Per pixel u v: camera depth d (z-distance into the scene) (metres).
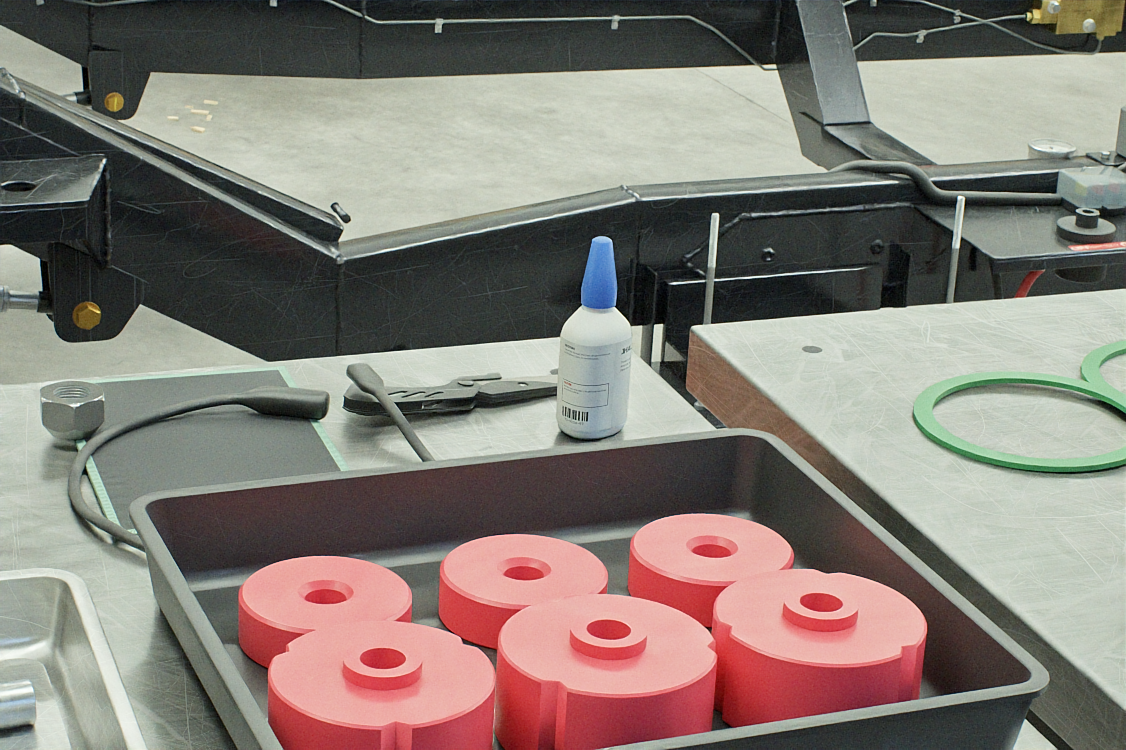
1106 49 4.480
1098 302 1.563
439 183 4.567
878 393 1.407
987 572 1.207
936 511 1.267
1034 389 1.425
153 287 2.712
